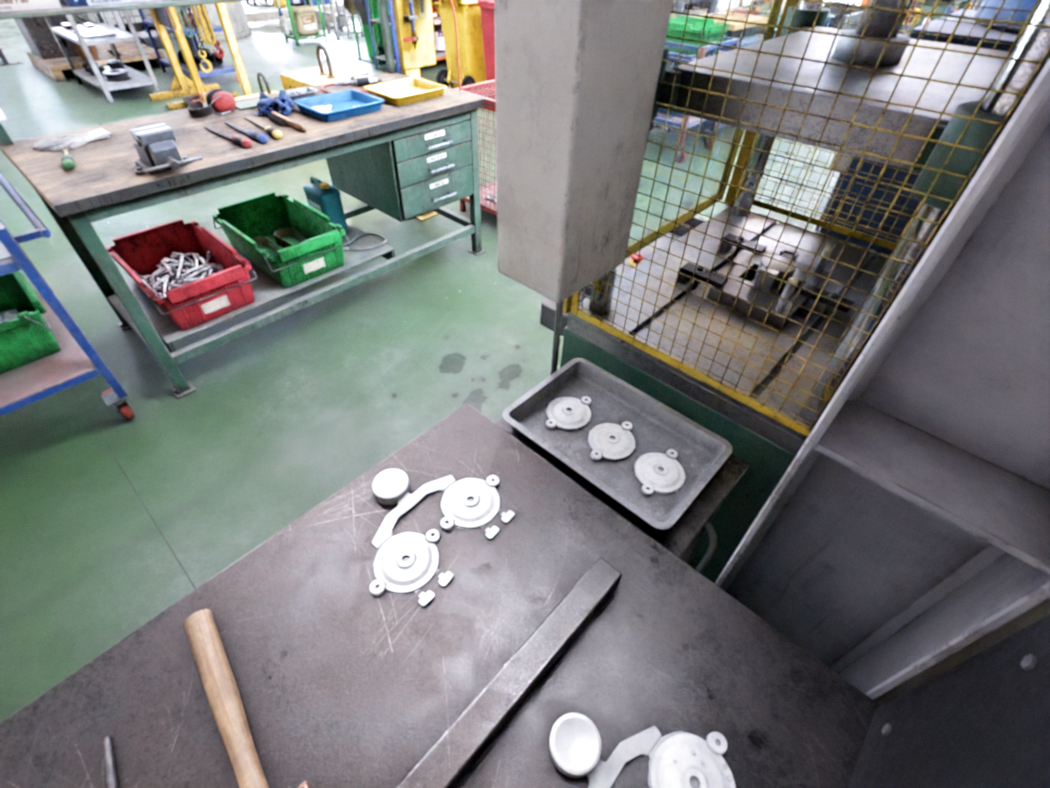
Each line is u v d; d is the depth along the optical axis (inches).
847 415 24.99
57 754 22.63
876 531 28.87
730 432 42.67
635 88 29.85
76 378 69.18
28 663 53.65
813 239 60.89
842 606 33.44
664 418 41.85
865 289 52.87
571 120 27.39
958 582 26.61
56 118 185.71
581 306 46.57
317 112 84.48
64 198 60.77
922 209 27.71
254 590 28.24
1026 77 22.41
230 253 86.45
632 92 29.83
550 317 55.59
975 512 21.03
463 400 83.91
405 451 35.70
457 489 33.11
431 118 91.10
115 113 191.65
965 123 24.12
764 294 49.54
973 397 22.20
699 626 27.36
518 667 24.41
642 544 30.85
